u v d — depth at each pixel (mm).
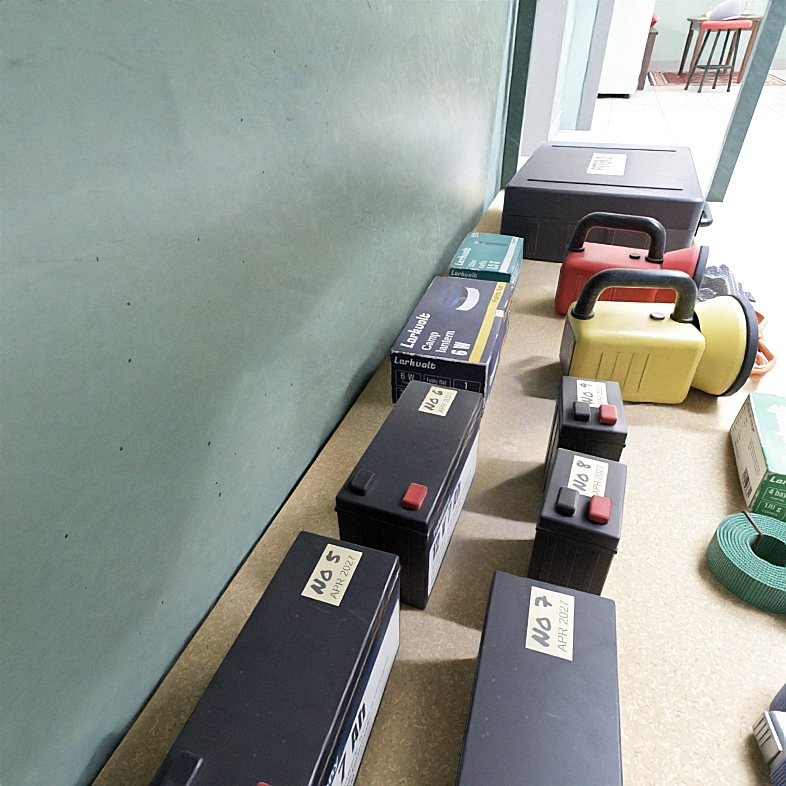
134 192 270
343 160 488
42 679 272
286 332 444
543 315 761
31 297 229
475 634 370
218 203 333
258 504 452
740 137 1112
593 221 699
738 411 570
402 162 639
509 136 1252
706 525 445
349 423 565
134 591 324
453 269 765
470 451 436
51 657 275
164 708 335
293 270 436
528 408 581
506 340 704
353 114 490
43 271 232
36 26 212
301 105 404
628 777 301
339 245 512
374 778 302
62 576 271
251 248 375
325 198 467
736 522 417
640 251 724
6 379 225
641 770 303
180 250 308
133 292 281
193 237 317
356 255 556
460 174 933
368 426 560
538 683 250
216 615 385
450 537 427
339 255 516
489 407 584
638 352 544
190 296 323
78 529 275
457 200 947
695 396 594
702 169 2086
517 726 236
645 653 357
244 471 420
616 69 3699
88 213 248
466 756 227
